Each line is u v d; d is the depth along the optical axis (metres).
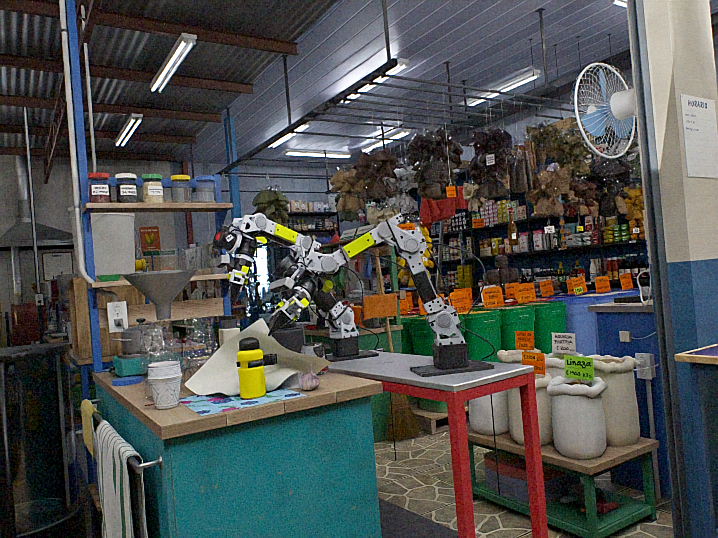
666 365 2.070
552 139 4.969
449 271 8.809
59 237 7.700
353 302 5.107
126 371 1.925
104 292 2.222
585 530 2.226
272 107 6.837
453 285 8.738
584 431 2.225
